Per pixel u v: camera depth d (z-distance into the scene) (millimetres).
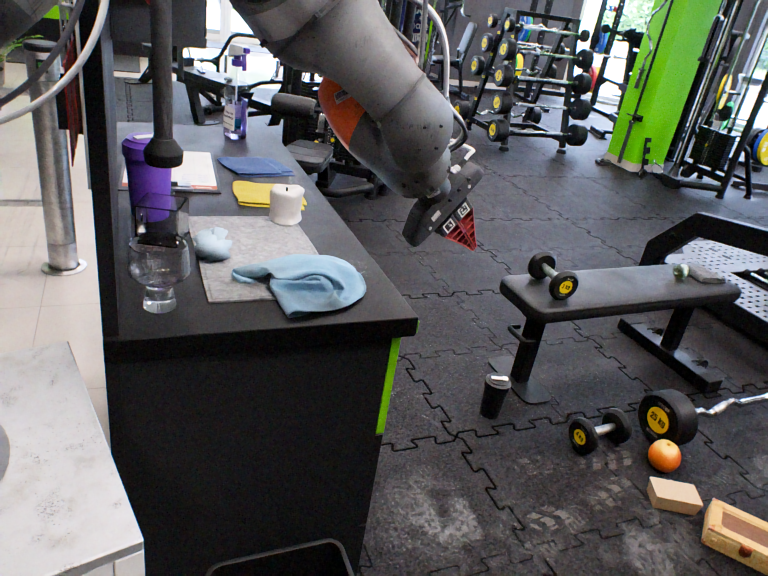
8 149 4138
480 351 2723
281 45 631
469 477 2013
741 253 3997
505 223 4286
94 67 705
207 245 1081
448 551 1738
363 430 1147
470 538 1790
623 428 2226
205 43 1552
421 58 704
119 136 1720
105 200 779
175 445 1003
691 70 5941
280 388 1027
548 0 8747
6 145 4202
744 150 5621
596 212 4833
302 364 1020
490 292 3270
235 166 1615
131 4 1453
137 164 1177
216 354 949
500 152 6166
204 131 1895
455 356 2656
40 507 623
